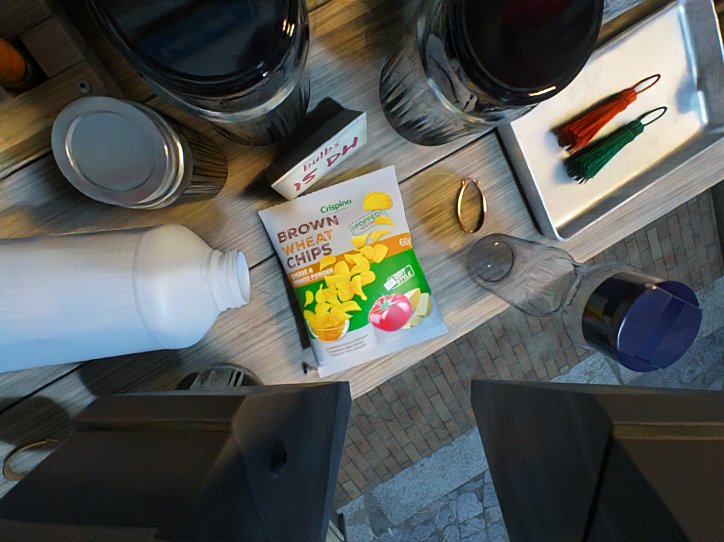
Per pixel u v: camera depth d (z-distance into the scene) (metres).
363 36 0.247
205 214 0.258
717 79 0.290
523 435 0.071
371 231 0.248
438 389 1.364
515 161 0.281
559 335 1.409
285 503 0.062
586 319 0.176
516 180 0.297
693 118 0.311
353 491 1.416
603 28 0.278
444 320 0.319
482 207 0.296
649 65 0.290
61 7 0.209
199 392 0.056
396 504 1.480
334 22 0.241
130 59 0.116
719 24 0.282
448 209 0.292
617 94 0.280
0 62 0.166
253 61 0.122
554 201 0.306
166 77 0.118
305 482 0.074
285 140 0.255
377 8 0.244
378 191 0.257
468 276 0.312
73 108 0.140
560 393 0.053
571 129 0.270
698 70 0.297
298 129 0.255
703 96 0.305
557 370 1.455
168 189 0.166
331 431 0.100
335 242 0.245
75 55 0.199
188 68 0.119
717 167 0.333
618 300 0.162
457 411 1.410
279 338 0.294
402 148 0.272
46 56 0.197
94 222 0.245
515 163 0.283
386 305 0.244
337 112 0.257
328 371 0.273
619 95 0.279
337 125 0.230
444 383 1.362
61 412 0.275
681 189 0.331
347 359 0.273
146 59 0.115
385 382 1.310
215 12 0.116
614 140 0.284
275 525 0.057
